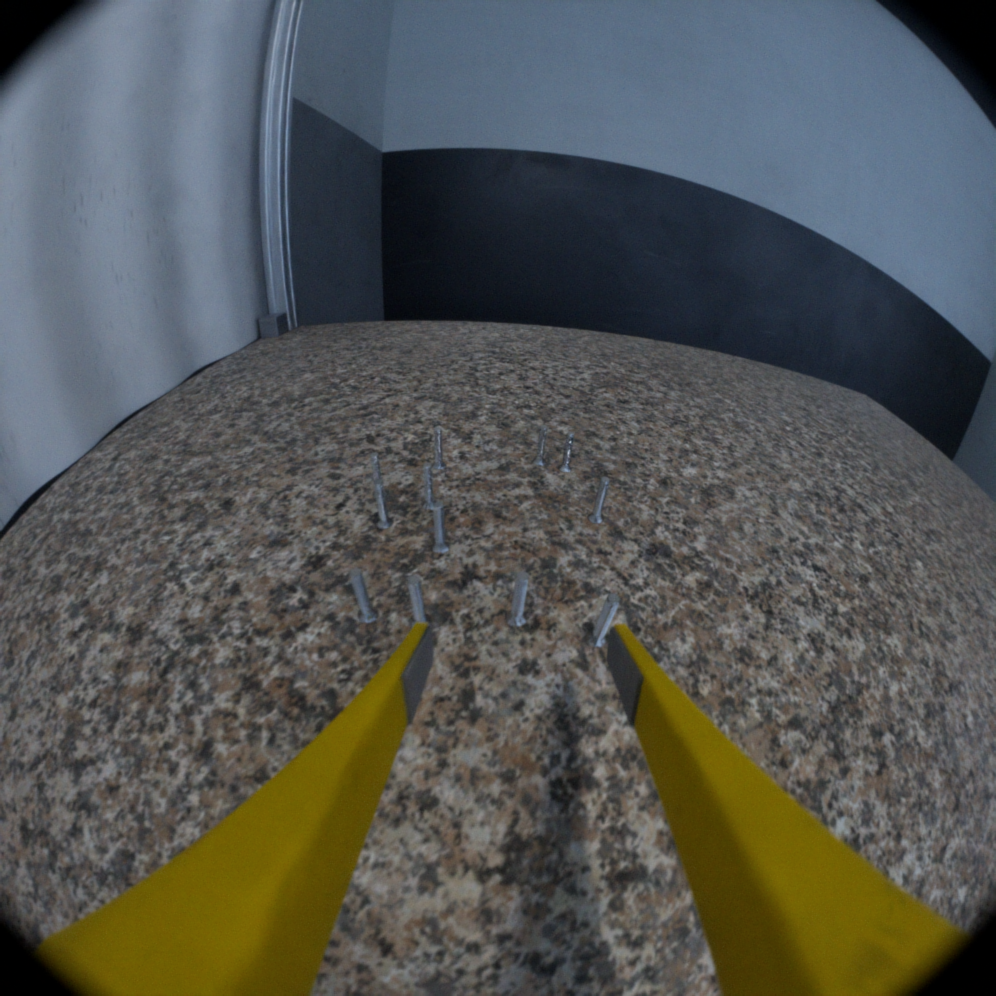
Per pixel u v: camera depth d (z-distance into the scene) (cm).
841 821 6.5
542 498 21.0
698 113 92.8
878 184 85.8
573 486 22.1
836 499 23.1
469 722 11.1
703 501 21.7
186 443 24.7
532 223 133.3
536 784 9.5
